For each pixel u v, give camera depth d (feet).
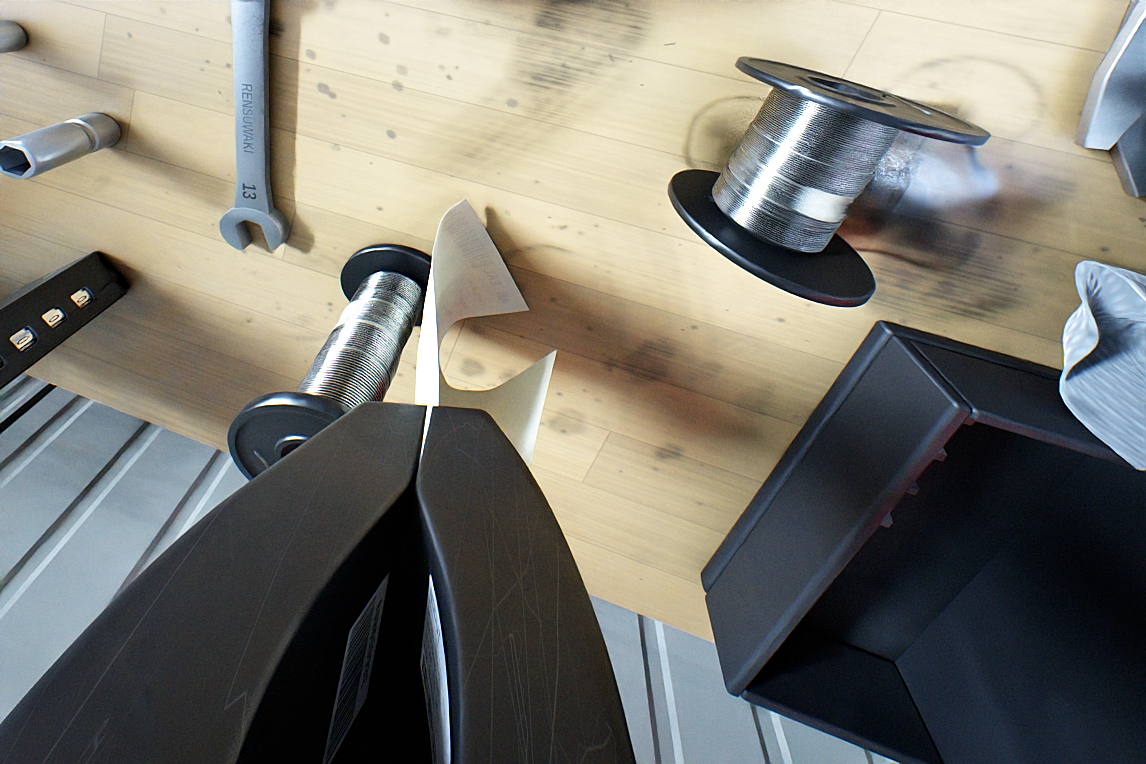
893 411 0.393
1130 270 0.392
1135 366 0.388
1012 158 0.392
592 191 0.469
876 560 0.469
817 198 0.303
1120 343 0.398
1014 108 0.385
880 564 0.469
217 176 0.554
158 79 0.542
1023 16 0.371
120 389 0.661
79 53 0.556
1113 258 0.393
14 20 0.565
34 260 0.642
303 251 0.552
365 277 0.528
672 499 0.523
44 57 0.568
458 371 0.544
